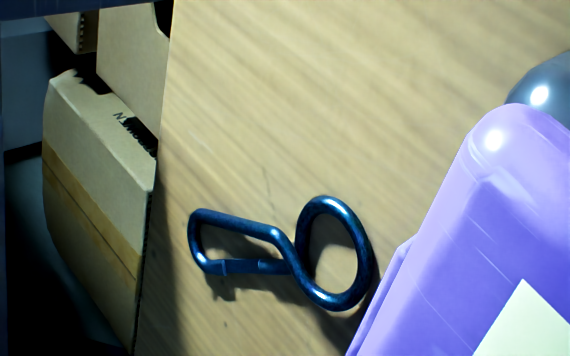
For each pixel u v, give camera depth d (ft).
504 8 0.376
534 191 0.233
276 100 0.537
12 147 2.978
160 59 1.526
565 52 0.324
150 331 0.799
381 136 0.463
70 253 2.221
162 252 0.734
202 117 0.620
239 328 0.652
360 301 0.516
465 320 0.264
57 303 2.523
